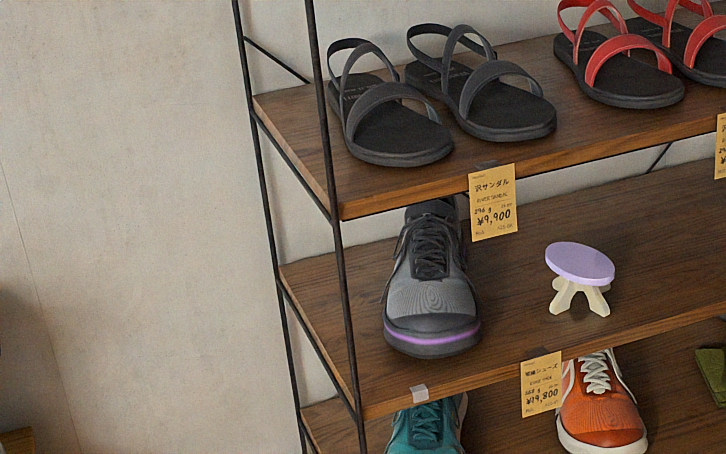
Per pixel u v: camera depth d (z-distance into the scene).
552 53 1.335
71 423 1.433
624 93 1.149
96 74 1.248
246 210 1.388
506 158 1.068
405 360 1.193
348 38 1.257
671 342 1.580
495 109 1.150
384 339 1.234
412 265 1.237
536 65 1.301
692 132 1.118
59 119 1.255
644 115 1.134
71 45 1.224
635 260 1.339
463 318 1.168
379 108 1.181
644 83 1.177
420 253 1.242
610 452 1.320
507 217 1.078
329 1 1.307
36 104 1.239
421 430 1.335
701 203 1.458
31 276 1.326
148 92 1.278
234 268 1.418
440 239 1.246
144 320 1.405
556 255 1.254
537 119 1.105
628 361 1.548
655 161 1.573
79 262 1.340
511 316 1.252
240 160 1.356
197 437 1.511
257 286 1.441
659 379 1.503
